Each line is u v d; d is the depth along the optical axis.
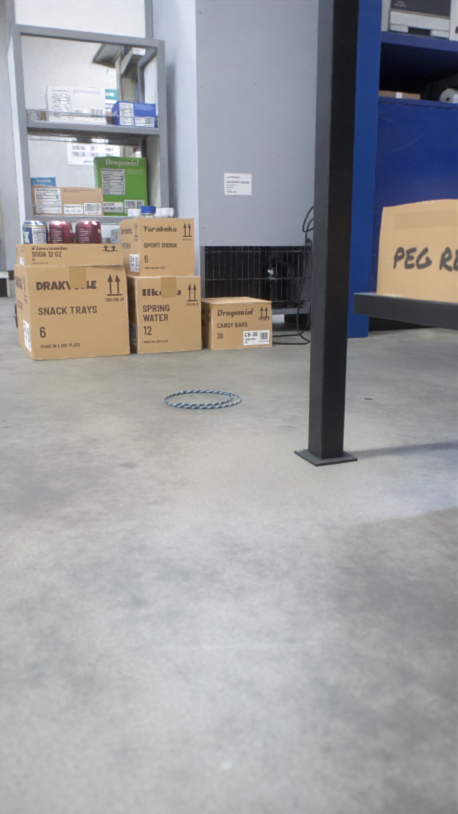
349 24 0.843
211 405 1.328
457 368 1.726
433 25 2.299
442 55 2.376
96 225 1.867
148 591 0.606
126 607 0.579
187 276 1.988
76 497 0.837
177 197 2.446
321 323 0.928
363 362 1.823
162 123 2.330
